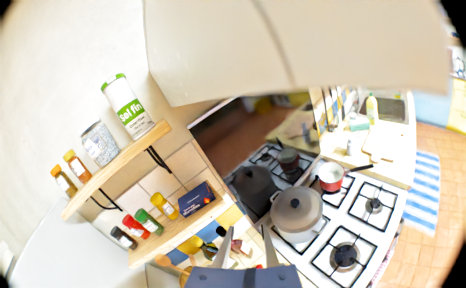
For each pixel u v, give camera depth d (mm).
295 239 472
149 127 305
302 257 465
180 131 444
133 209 409
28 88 161
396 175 402
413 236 409
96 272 207
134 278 315
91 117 311
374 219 385
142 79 358
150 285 346
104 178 241
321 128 785
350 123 788
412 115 495
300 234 437
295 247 519
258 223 666
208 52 74
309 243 500
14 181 150
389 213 347
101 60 286
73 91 264
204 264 600
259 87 61
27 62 129
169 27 88
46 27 132
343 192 589
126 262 347
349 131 819
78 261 180
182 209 378
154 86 379
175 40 96
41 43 144
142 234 363
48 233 143
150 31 130
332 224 505
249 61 55
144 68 353
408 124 490
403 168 389
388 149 507
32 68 152
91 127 282
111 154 275
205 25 59
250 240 621
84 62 260
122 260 338
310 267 411
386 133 578
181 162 455
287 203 537
